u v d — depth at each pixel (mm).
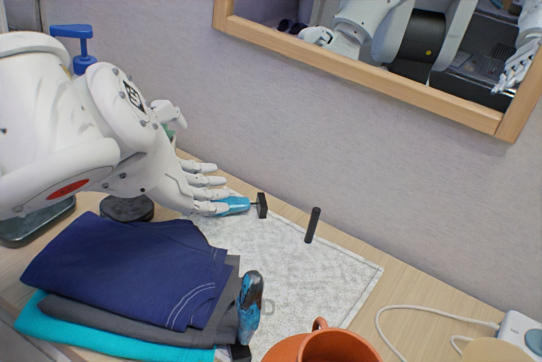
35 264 535
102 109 354
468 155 573
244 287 457
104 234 593
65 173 293
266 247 654
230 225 677
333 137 659
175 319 504
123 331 502
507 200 574
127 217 634
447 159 589
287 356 510
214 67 710
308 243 670
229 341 506
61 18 834
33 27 885
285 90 664
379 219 682
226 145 770
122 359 501
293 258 645
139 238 593
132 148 376
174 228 634
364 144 639
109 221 621
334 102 634
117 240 584
